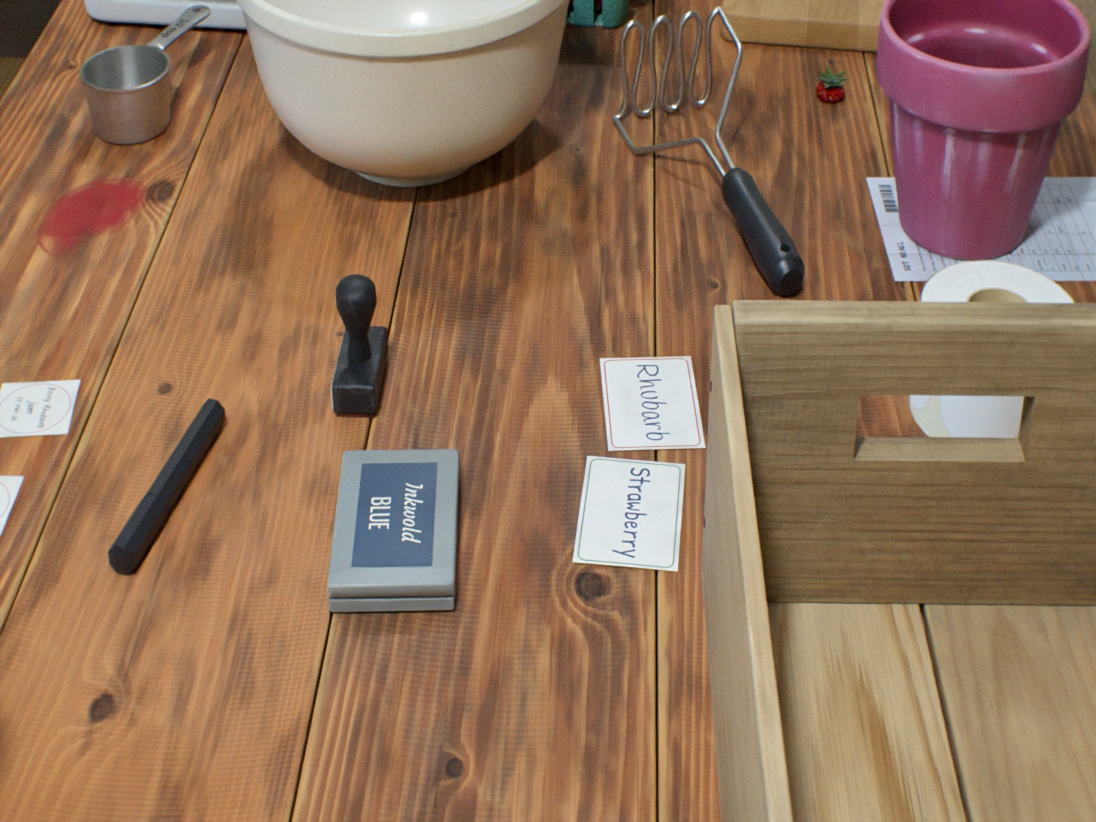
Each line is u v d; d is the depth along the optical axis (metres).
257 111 1.355
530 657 0.895
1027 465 0.869
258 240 1.209
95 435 1.040
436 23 1.368
